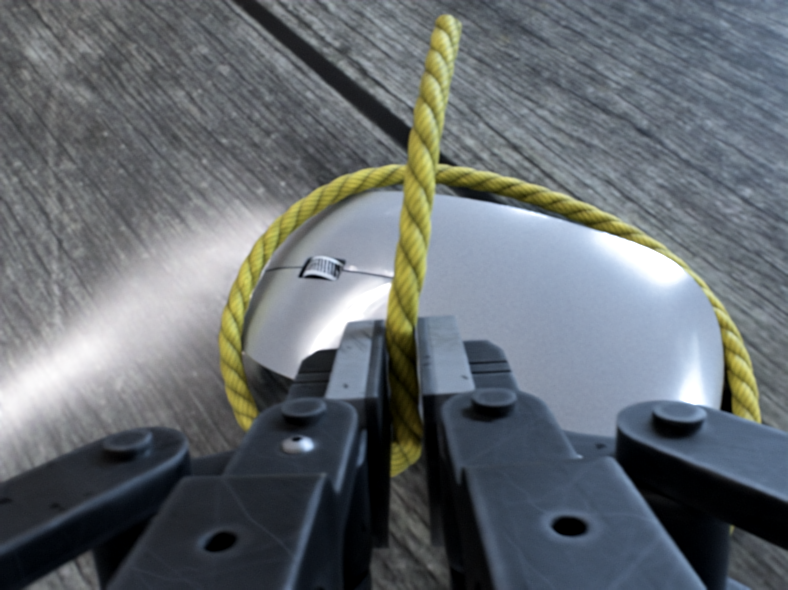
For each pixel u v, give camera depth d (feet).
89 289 0.620
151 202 0.665
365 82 0.715
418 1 0.772
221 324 0.536
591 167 0.623
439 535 0.293
